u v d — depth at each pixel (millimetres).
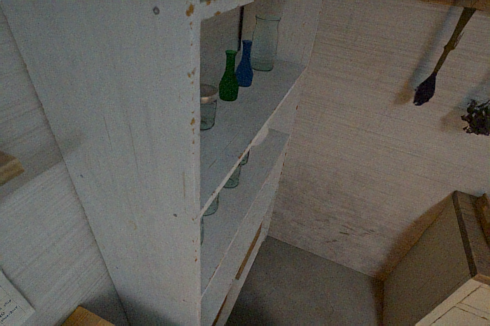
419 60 1053
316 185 1573
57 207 615
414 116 1171
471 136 1132
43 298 663
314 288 1719
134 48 344
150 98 381
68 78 421
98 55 373
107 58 370
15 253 557
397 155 1294
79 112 458
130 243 666
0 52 426
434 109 1127
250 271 1764
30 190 543
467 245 1056
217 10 344
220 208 979
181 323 849
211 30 991
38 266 619
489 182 1206
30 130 506
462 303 1076
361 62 1133
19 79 462
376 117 1234
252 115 810
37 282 631
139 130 426
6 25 422
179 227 540
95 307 872
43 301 666
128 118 420
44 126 528
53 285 679
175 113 379
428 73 1066
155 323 951
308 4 1037
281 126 1376
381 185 1415
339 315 1609
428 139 1202
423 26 992
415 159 1273
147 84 369
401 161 1303
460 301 1075
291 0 1051
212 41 1023
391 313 1526
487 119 980
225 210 975
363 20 1050
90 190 594
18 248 559
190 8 290
